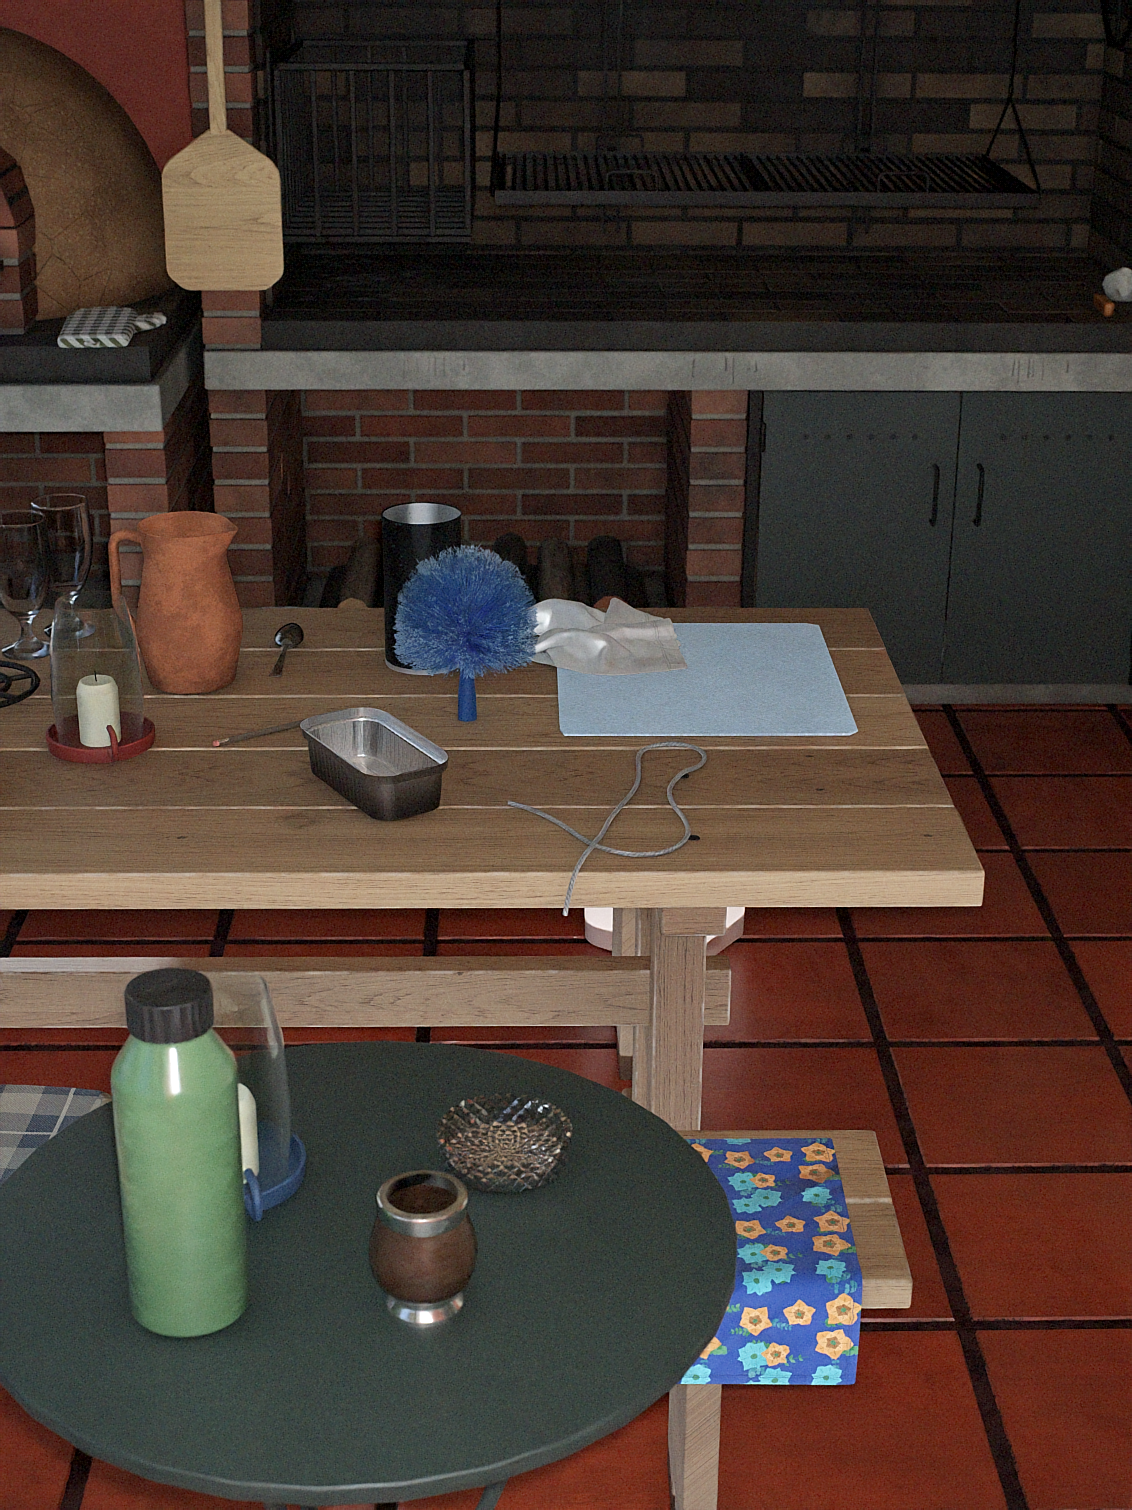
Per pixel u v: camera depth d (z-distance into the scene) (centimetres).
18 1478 259.6
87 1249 180.1
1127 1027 359.4
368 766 259.7
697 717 274.3
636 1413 163.5
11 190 426.4
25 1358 167.2
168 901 234.7
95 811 248.0
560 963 286.4
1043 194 523.0
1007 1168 322.1
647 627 297.9
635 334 456.0
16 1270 177.4
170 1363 166.8
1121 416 465.0
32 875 233.3
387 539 283.9
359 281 492.7
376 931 389.1
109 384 423.0
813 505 471.0
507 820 246.5
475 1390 164.2
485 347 456.4
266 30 450.1
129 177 459.5
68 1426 160.2
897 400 462.8
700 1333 170.6
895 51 509.8
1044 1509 255.9
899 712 277.3
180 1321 168.6
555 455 544.2
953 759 462.2
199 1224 165.8
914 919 394.6
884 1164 322.3
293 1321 171.7
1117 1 469.8
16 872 233.5
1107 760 462.2
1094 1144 327.4
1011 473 469.2
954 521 472.9
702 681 285.8
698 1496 232.9
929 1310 290.5
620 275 500.9
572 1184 189.3
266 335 454.6
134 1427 160.1
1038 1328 287.6
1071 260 523.0
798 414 463.6
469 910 396.8
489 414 540.6
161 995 161.8
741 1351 223.2
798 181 472.0
